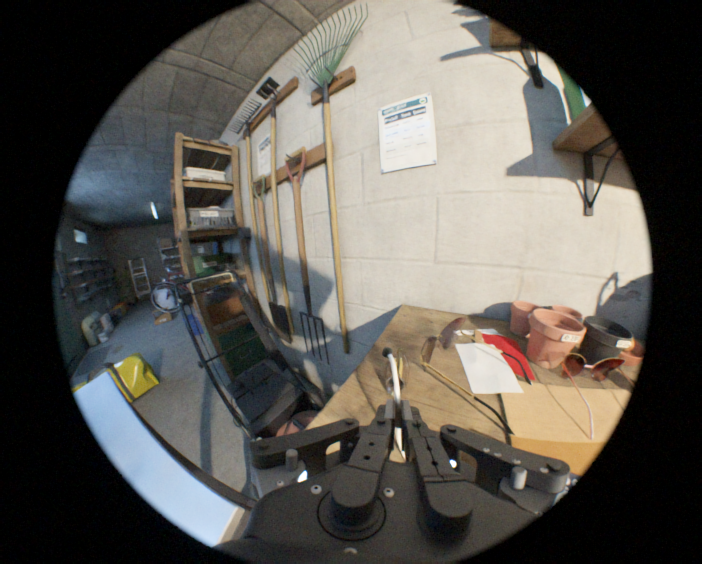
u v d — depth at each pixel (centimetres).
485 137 27.3
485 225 33.9
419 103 31.7
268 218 84.6
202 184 76.5
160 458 6.4
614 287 16.2
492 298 37.0
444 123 31.0
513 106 20.2
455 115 28.8
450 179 35.5
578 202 19.1
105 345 106.5
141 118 44.6
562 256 24.5
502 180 28.7
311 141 55.2
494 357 23.2
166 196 184.7
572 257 22.9
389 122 37.9
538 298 29.8
